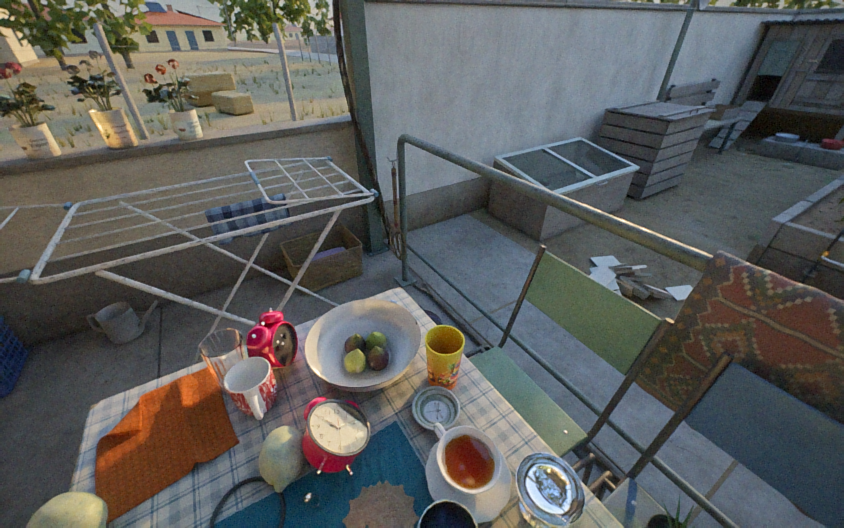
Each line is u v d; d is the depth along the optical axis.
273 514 0.538
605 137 3.370
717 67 4.237
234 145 1.880
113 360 1.739
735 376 0.674
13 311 1.715
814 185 3.525
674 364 0.840
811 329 0.610
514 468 0.590
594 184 2.685
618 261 2.384
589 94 3.222
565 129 3.280
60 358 1.755
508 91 2.700
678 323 0.803
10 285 1.661
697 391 0.725
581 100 3.203
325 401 0.619
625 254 2.489
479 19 2.285
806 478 0.604
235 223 1.182
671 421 0.770
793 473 0.617
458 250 2.569
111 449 0.626
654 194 3.394
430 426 0.642
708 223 2.869
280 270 2.390
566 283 0.977
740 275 0.679
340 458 0.538
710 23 3.711
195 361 1.674
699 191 3.441
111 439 0.640
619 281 2.066
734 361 0.724
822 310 0.594
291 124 2.053
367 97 1.991
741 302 0.685
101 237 1.761
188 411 0.679
